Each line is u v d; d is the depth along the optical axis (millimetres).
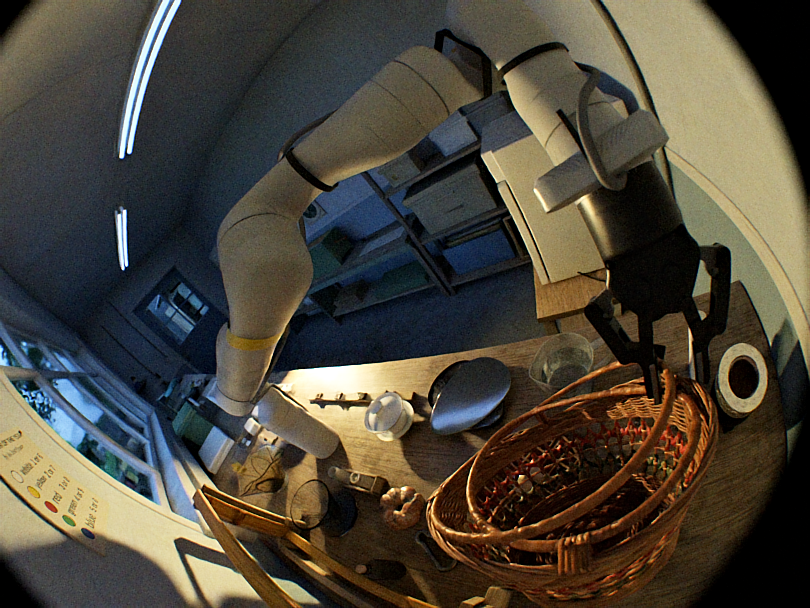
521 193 709
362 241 2609
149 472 717
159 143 1486
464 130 1406
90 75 455
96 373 1661
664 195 93
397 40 1308
